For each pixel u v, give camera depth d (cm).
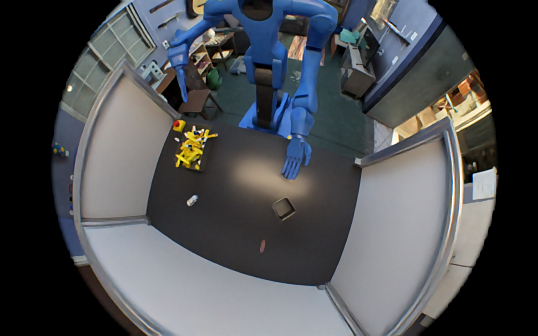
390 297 15.9
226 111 163.4
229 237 58.5
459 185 8.9
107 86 15.9
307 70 48.7
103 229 20.3
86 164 15.0
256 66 59.5
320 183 64.9
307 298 41.2
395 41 67.8
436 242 12.2
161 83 87.6
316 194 63.8
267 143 69.0
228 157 67.1
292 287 50.1
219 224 59.8
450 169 12.7
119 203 36.6
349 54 136.4
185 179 64.1
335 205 62.6
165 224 57.9
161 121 60.7
